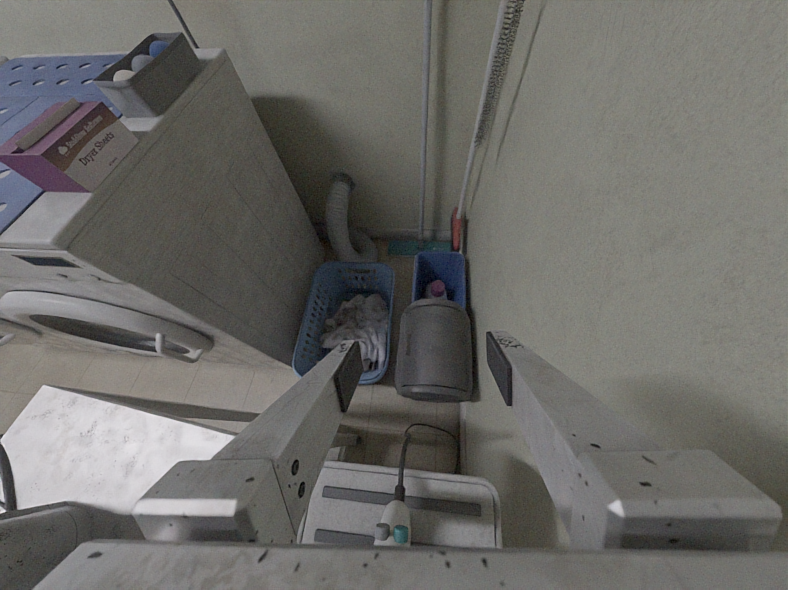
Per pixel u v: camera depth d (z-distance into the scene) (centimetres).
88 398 42.8
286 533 6.1
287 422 7.4
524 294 52.8
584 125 35.1
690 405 19.5
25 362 139.7
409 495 32.9
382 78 91.9
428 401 116.2
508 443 57.2
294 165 126.3
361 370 13.0
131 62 60.7
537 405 7.2
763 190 15.9
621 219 27.5
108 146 50.0
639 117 25.8
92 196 47.9
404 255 158.9
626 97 27.7
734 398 16.8
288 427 7.2
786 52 15.2
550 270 42.4
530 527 44.5
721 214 18.1
